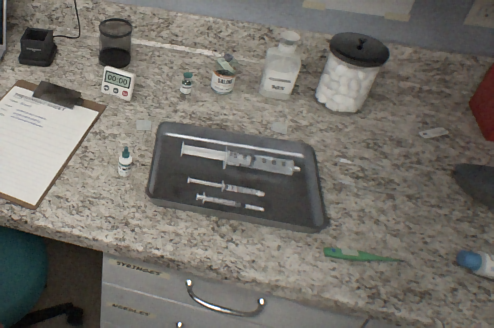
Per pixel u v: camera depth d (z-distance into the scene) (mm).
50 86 1144
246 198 914
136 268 929
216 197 915
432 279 793
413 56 1142
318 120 1087
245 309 912
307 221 875
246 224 871
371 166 978
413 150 1018
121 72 1109
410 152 1013
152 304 990
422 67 1152
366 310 764
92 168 971
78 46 1305
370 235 856
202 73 1217
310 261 816
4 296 1199
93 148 1013
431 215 890
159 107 1116
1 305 1185
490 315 747
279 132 1053
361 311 768
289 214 887
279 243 842
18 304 1195
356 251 819
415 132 1060
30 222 874
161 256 827
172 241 843
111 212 889
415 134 1055
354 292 774
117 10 1286
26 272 1250
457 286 784
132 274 946
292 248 834
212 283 892
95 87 1170
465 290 778
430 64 1142
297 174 961
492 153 1013
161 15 1259
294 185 939
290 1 1166
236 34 1233
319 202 878
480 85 1097
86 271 1797
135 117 1089
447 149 1021
